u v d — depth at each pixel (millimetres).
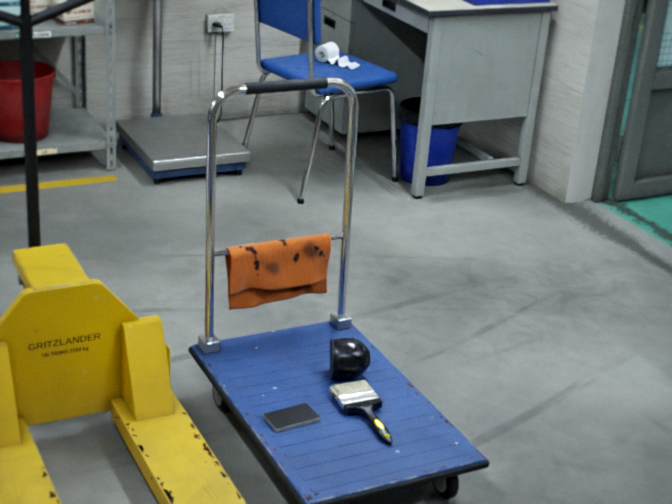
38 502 2517
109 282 3673
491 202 4526
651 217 4508
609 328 3637
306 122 5239
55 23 4281
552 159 4606
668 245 4270
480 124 5035
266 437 2695
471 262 4008
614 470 2935
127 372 2839
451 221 4324
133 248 3912
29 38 2717
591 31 4287
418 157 4423
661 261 4134
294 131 5115
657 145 4624
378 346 3427
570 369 3385
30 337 2736
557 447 3011
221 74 4962
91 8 4304
